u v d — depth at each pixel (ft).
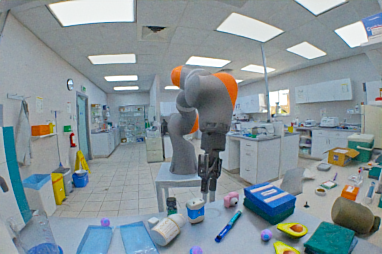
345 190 1.618
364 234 0.778
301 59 10.688
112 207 6.362
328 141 9.450
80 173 8.454
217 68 14.716
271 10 5.289
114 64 11.668
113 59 10.632
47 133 6.124
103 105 21.085
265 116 19.223
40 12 3.606
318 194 1.911
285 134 8.397
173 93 27.939
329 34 6.000
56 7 3.802
